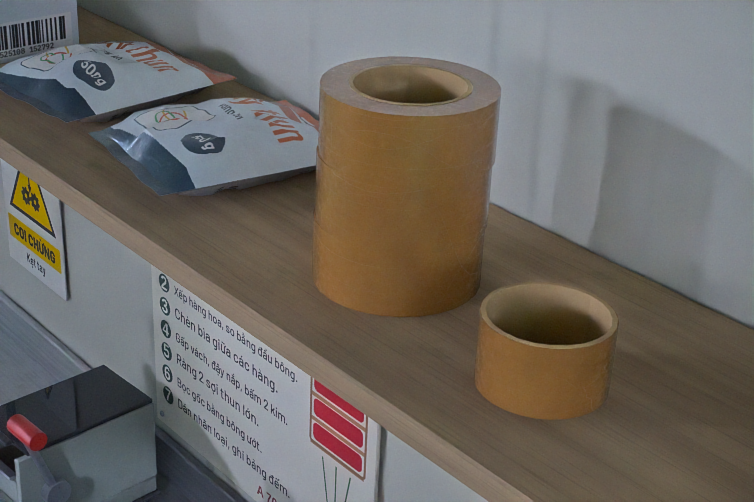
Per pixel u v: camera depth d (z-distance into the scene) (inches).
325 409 51.17
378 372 31.21
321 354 31.86
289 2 46.35
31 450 55.44
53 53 47.00
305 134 41.53
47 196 66.75
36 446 53.57
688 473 28.00
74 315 68.74
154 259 37.17
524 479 27.55
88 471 58.96
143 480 61.70
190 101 47.84
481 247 34.66
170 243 37.08
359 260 33.27
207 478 60.28
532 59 37.79
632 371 31.75
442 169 31.89
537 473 27.77
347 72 33.86
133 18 55.42
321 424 51.70
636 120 35.36
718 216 34.06
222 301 34.73
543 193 38.90
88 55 46.03
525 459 28.22
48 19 51.50
